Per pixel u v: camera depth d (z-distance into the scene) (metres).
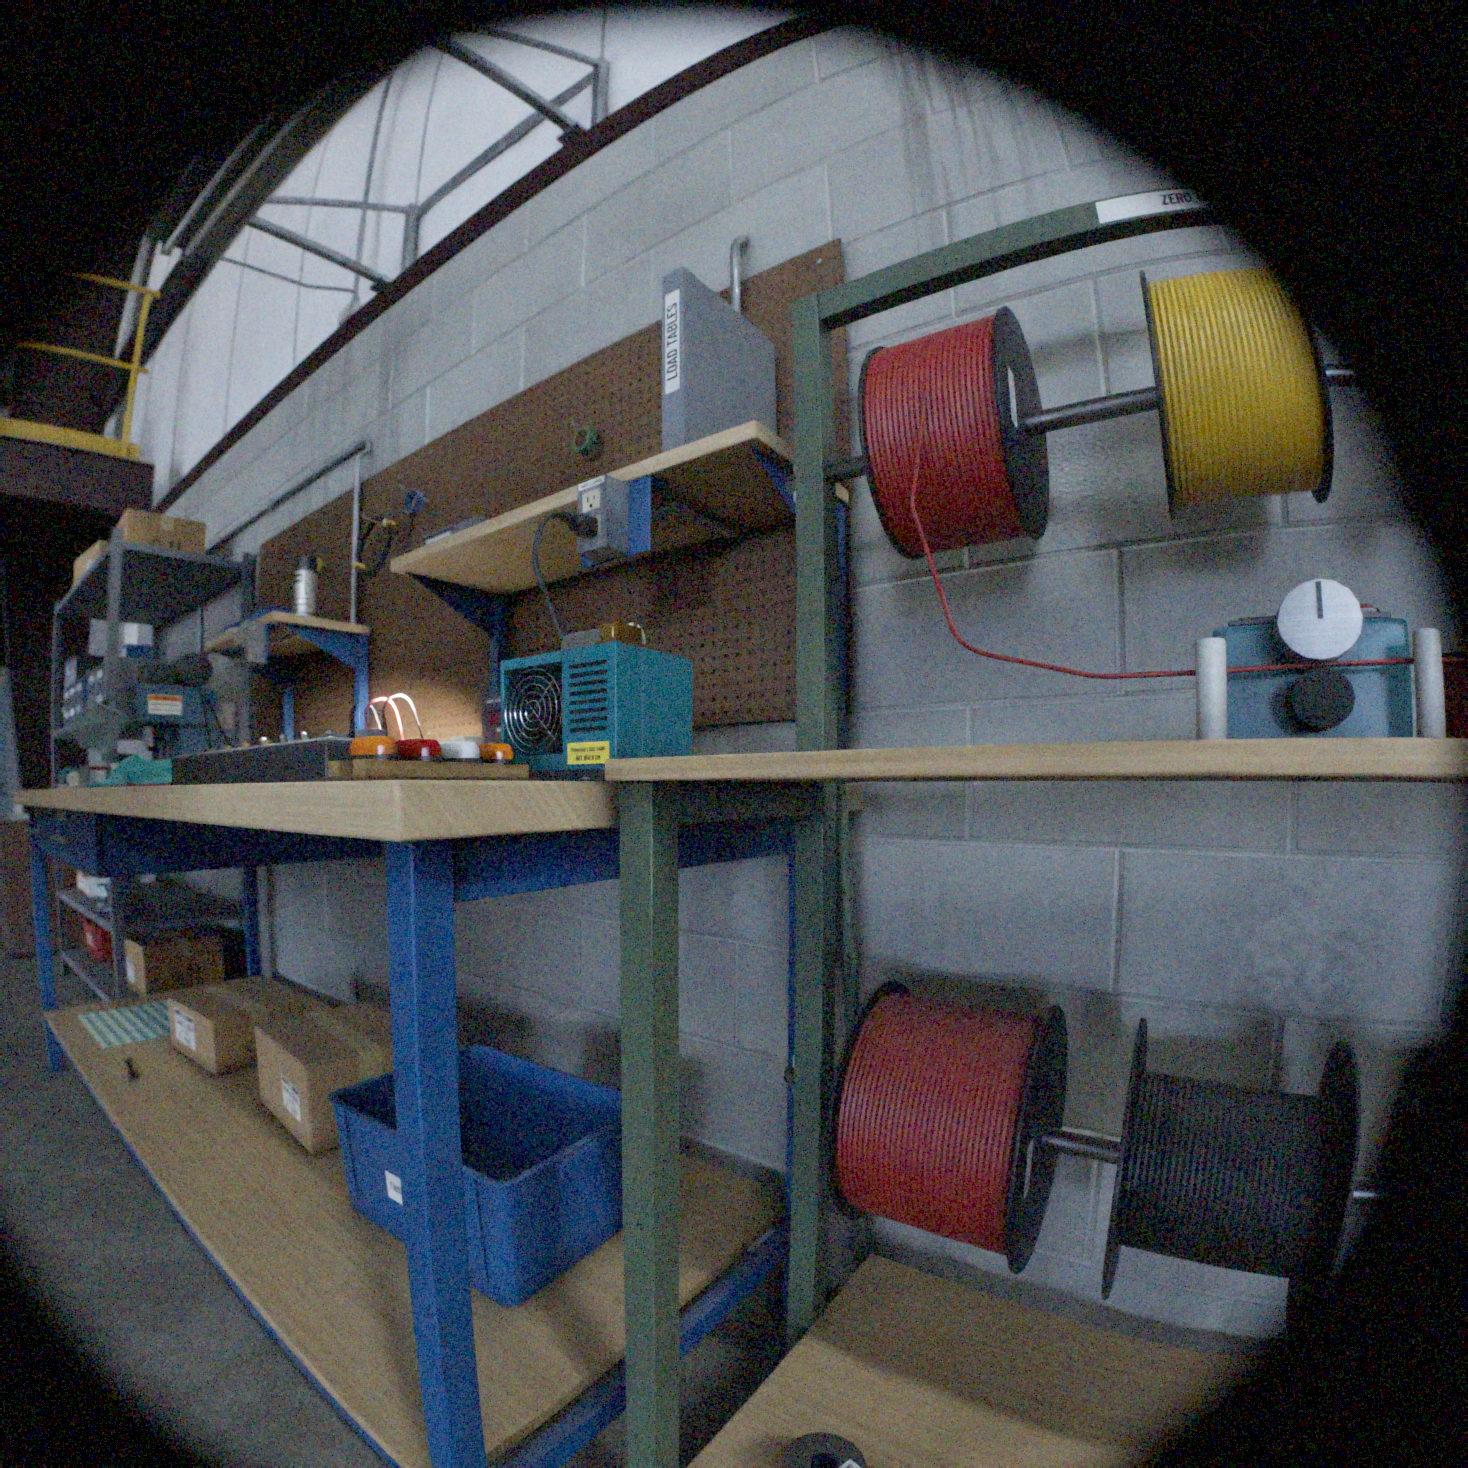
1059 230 0.680
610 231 1.437
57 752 3.061
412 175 2.246
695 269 1.300
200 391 3.562
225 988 1.865
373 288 2.122
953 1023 0.776
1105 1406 0.714
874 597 1.110
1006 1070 0.698
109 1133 1.638
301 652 2.247
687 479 1.009
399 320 1.970
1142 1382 0.740
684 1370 1.002
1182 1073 0.860
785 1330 1.086
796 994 0.920
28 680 4.462
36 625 4.480
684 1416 0.912
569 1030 1.580
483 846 0.611
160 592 2.805
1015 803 0.991
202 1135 1.304
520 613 1.602
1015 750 0.417
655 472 0.986
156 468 4.101
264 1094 1.451
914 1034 0.776
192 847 1.480
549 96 1.790
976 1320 0.900
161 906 2.695
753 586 1.219
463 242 1.764
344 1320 0.837
